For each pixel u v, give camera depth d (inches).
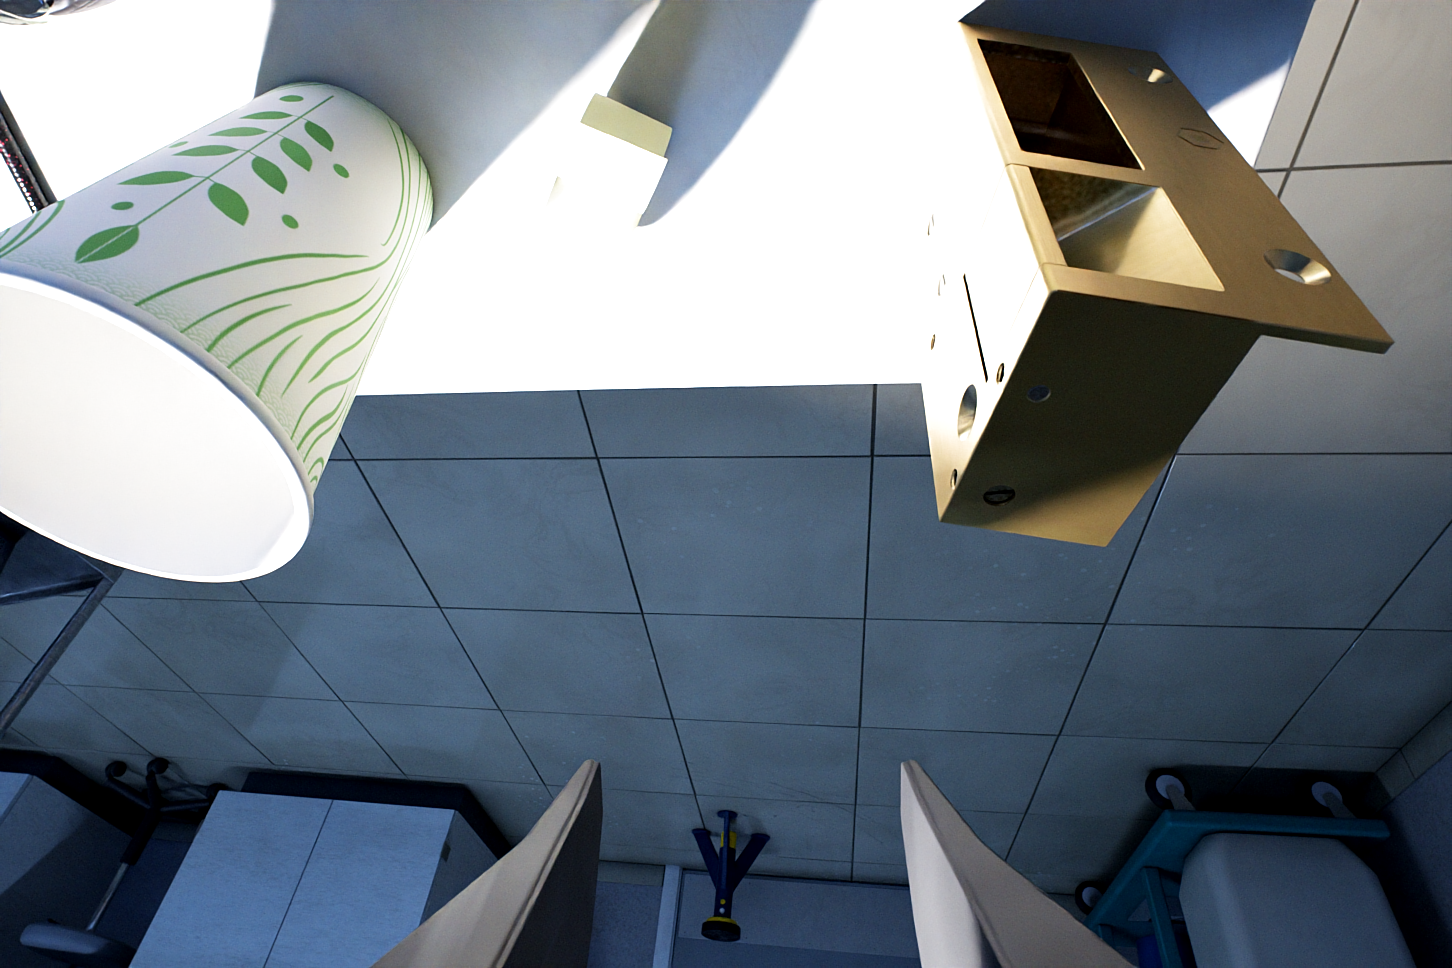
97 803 114.90
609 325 9.84
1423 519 49.96
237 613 74.92
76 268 4.98
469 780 97.01
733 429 51.17
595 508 58.16
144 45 7.96
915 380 9.92
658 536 59.62
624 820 100.42
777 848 101.44
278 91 7.81
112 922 113.76
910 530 56.07
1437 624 56.91
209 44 7.89
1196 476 49.58
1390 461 47.01
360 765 97.76
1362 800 74.07
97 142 8.80
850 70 7.44
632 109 7.22
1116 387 4.46
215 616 75.82
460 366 10.58
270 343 5.72
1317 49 32.36
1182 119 5.94
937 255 6.49
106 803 116.37
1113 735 72.76
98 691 91.52
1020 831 89.85
